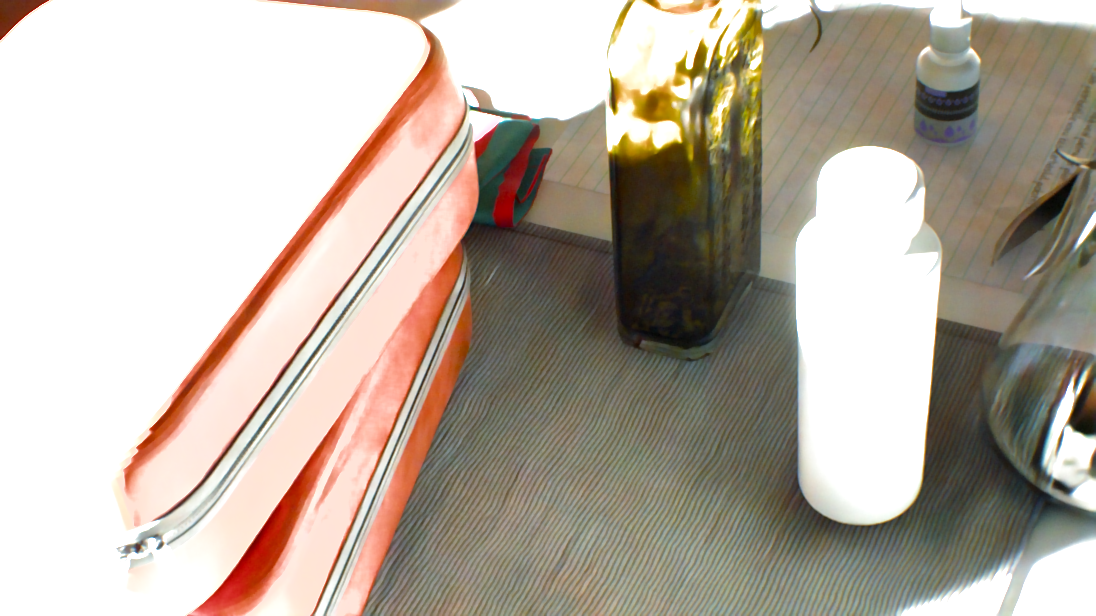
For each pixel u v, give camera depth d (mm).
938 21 1079
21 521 753
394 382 900
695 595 905
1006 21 1189
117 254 808
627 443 970
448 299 952
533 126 1119
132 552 750
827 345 870
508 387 999
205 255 800
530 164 1110
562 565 920
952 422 969
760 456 960
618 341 1017
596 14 1213
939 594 898
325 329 816
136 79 890
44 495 742
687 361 1005
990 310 1025
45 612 785
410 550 931
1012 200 1081
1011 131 1120
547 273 1053
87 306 789
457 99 887
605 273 1051
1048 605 896
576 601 906
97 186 841
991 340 1005
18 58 915
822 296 857
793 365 1000
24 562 765
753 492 945
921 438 907
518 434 977
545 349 1015
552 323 1028
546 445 971
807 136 1125
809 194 1092
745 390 990
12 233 827
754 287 1039
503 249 1068
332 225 817
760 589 905
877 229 838
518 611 904
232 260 795
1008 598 900
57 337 779
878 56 1172
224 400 768
